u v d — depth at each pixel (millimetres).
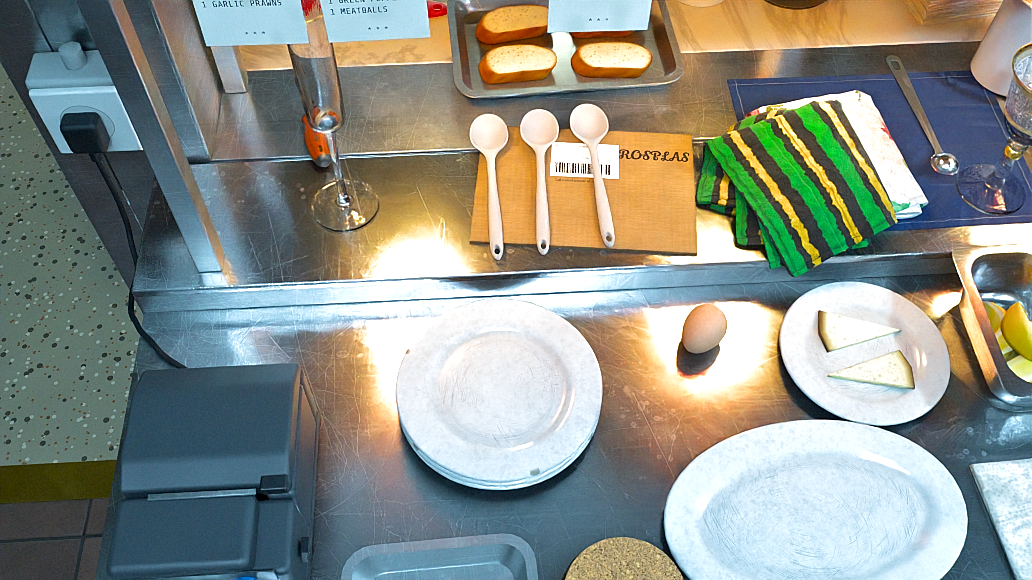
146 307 1023
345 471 930
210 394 831
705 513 896
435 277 1005
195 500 788
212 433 811
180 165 881
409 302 1039
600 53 1166
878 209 1007
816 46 1202
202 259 989
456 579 867
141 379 849
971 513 906
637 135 1111
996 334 985
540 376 955
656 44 1197
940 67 1180
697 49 1198
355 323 1024
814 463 924
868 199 1008
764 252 1022
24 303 2148
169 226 1041
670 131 1120
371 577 867
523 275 1011
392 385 983
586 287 1041
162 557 761
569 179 1074
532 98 1150
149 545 767
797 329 1003
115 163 1092
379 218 1048
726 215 1050
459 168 1088
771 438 931
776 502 902
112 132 978
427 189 1071
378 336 1015
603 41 1200
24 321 2121
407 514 905
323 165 1075
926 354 987
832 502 902
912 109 1136
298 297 1025
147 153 860
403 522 901
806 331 1004
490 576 869
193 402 827
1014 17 1081
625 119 1131
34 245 2238
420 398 934
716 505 900
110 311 2136
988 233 1037
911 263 1040
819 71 1176
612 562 812
